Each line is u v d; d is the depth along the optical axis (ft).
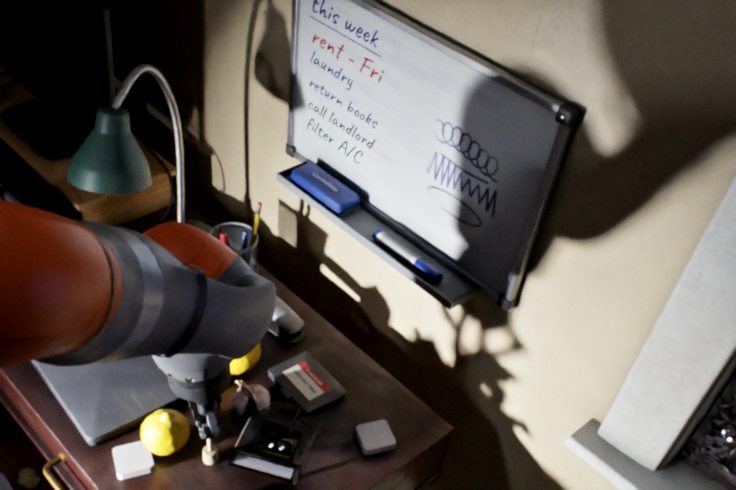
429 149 3.749
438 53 3.439
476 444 4.636
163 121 5.680
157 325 2.463
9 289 1.633
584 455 3.675
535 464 4.311
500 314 3.967
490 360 4.190
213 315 2.659
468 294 3.850
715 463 3.544
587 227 3.321
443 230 3.937
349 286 4.870
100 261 1.925
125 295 2.189
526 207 3.467
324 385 4.263
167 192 5.218
